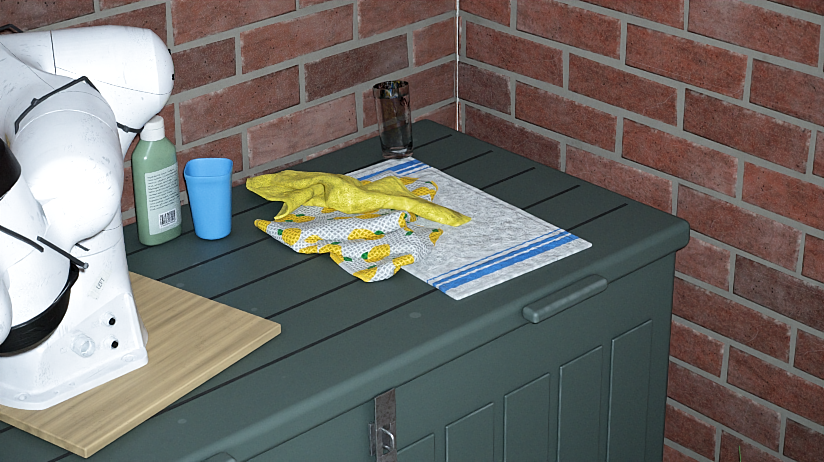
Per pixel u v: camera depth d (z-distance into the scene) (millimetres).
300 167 2396
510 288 2037
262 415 1774
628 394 2252
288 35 2361
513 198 2284
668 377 2479
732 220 2283
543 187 2317
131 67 1722
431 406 1966
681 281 2396
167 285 2029
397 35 2517
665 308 2254
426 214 2183
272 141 2404
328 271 2087
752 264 2282
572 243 2142
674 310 2425
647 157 2369
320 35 2405
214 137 2329
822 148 2128
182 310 1968
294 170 2386
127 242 2174
